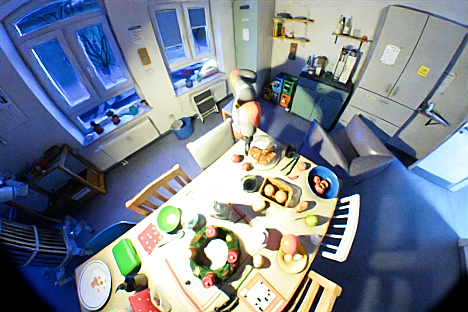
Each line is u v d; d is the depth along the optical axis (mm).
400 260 464
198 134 2071
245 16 1938
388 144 1553
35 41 501
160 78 1648
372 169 781
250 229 571
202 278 344
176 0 1501
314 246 463
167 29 1596
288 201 638
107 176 1332
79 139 1035
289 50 2243
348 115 1584
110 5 860
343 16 1375
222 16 1962
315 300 457
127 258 345
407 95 931
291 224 576
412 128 1201
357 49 1448
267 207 668
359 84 1316
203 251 473
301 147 1622
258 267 415
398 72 934
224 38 2202
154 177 1434
